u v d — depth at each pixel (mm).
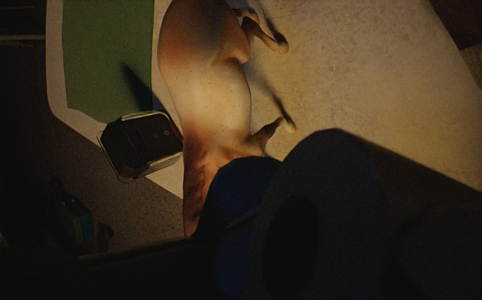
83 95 448
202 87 146
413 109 191
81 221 1986
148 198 1522
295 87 241
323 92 228
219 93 149
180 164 348
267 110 262
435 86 178
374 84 203
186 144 155
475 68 108
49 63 517
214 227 54
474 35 95
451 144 180
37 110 2296
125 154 266
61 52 473
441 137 183
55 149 2206
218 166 151
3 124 3386
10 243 1410
